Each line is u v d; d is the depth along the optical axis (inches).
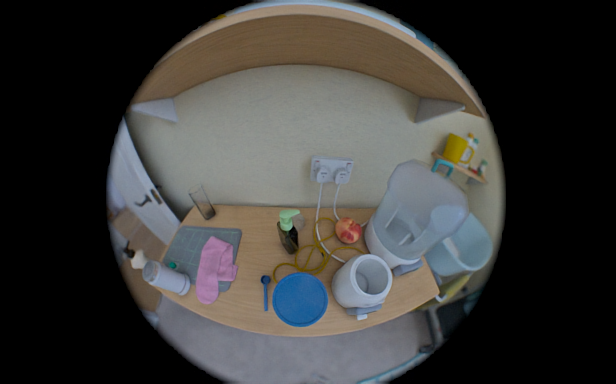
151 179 15.88
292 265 12.92
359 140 14.28
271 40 3.95
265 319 8.12
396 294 9.53
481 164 9.90
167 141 11.71
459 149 9.17
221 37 2.39
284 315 5.83
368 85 9.58
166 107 7.37
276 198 20.70
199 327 18.16
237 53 4.67
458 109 4.64
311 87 10.25
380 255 12.19
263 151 15.20
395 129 12.74
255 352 17.31
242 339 19.83
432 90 5.57
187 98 8.65
